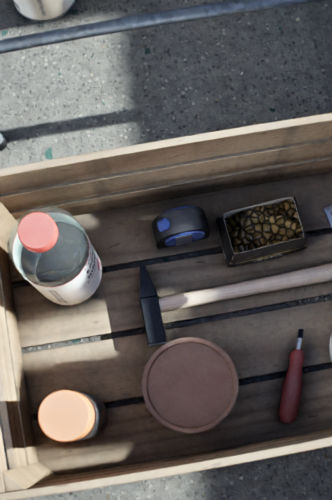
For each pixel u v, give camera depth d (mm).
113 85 1119
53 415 825
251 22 1136
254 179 1047
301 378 997
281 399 992
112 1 1149
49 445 1004
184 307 1026
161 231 1001
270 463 1000
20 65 1130
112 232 1063
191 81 1118
